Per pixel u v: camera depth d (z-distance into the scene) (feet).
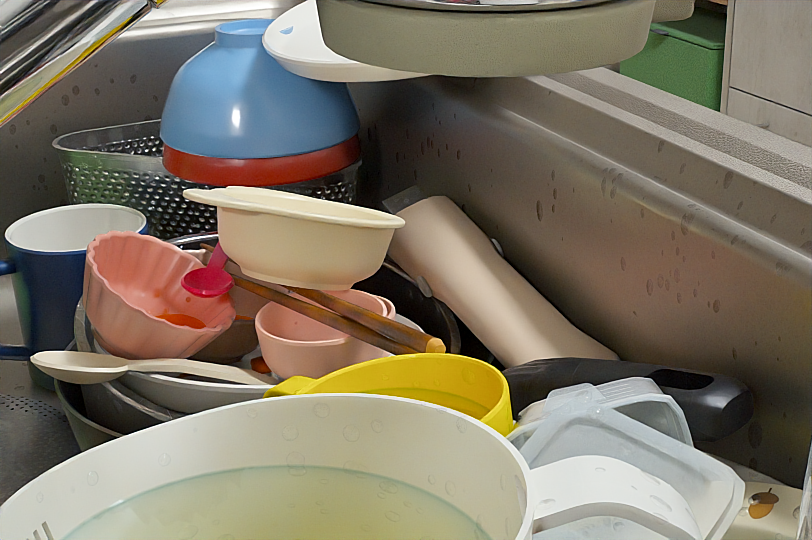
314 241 1.966
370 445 1.365
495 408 1.540
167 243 2.143
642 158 1.943
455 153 2.408
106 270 2.088
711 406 1.621
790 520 1.548
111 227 2.694
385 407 1.349
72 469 1.288
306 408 1.377
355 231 1.984
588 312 2.063
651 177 1.910
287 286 2.086
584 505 1.115
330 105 2.543
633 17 0.752
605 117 2.041
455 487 1.305
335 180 2.605
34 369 2.589
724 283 1.733
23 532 1.221
